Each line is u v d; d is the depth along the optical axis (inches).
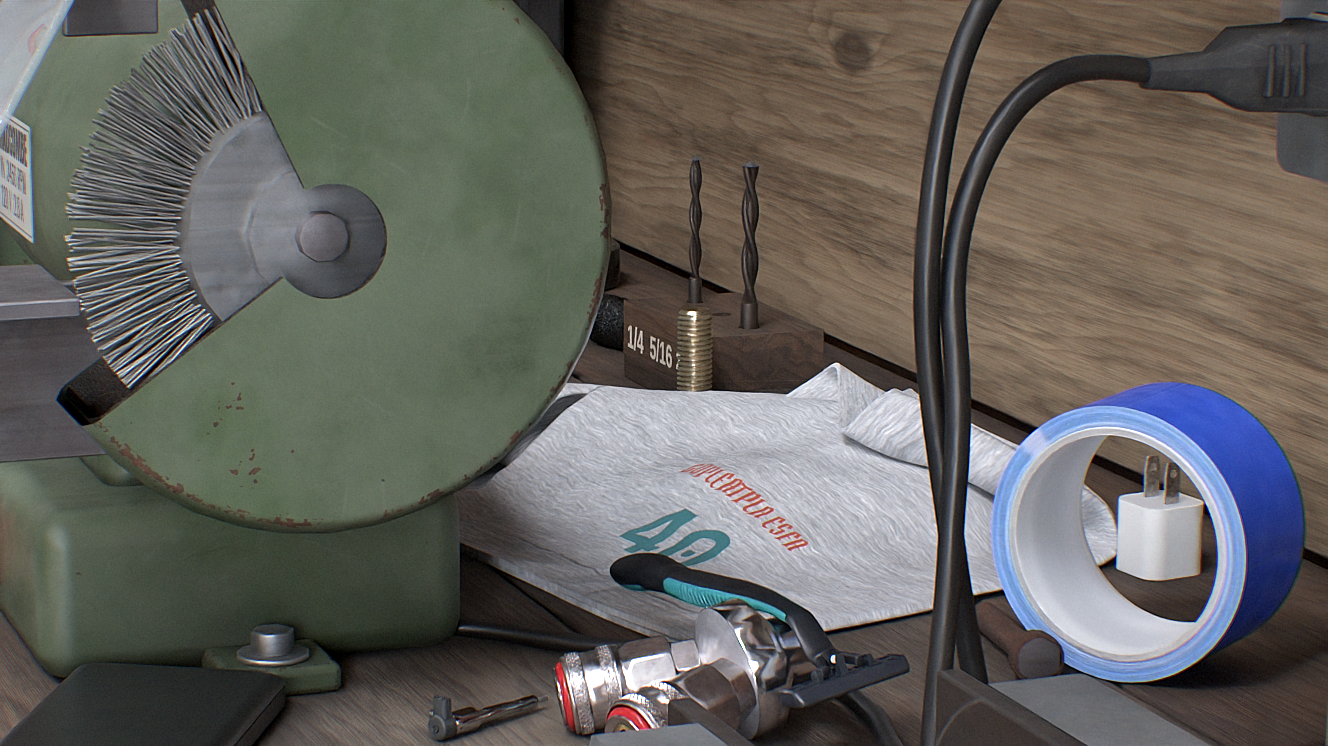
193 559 45.44
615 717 41.51
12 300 39.94
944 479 36.02
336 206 41.75
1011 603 46.55
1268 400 52.66
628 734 22.78
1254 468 45.16
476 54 41.48
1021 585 46.39
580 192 42.30
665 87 75.92
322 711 44.35
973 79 61.53
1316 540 51.60
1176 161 54.84
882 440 53.22
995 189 61.00
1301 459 51.86
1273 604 45.96
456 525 46.83
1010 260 60.64
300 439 41.62
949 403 36.02
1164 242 55.39
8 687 45.25
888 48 64.83
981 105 61.30
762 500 52.06
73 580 44.91
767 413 54.91
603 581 50.03
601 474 54.18
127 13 41.97
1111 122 56.79
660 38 76.00
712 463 53.24
